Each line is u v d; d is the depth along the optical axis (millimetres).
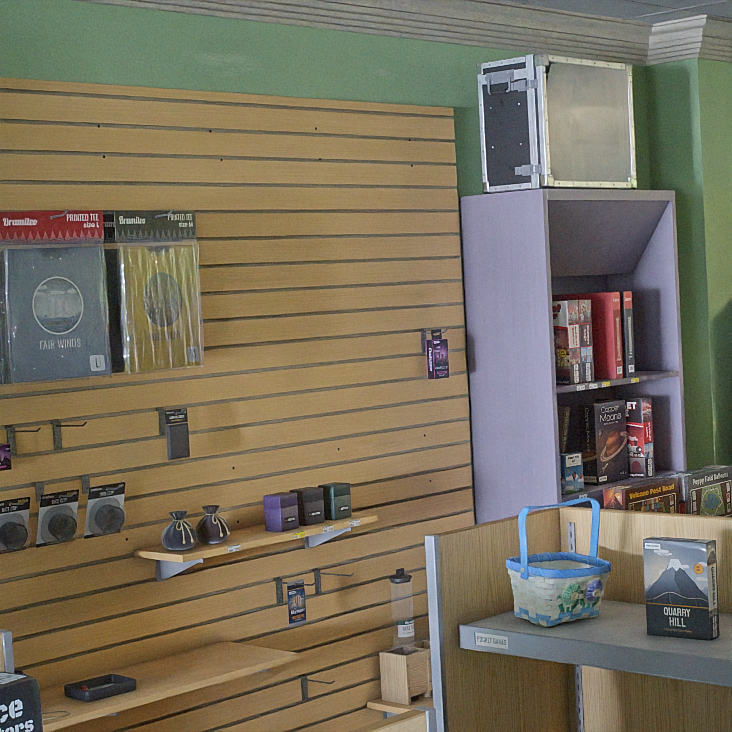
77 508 4195
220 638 4539
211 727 4512
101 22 4269
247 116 4625
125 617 4292
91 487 4097
